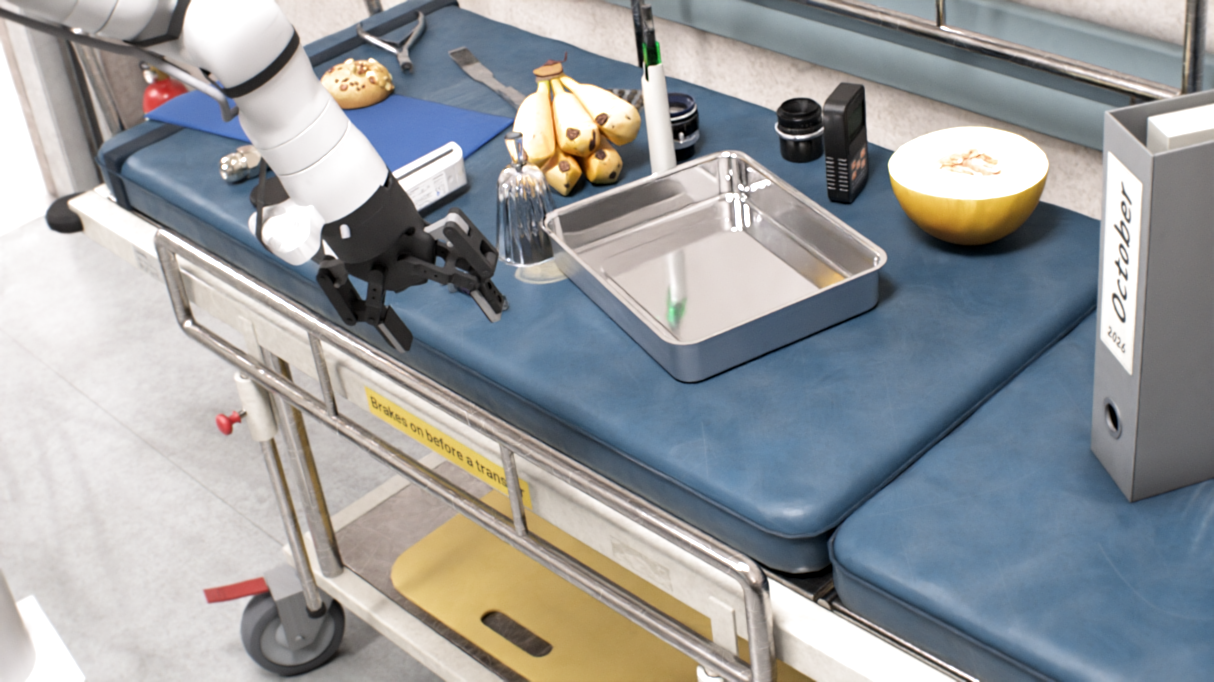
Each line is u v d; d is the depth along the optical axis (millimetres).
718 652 1435
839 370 1540
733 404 1513
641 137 1977
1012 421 1450
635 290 1690
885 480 1428
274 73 1206
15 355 3185
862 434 1457
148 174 2046
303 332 1840
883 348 1563
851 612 1377
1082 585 1267
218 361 3094
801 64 2185
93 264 3460
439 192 1865
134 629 2482
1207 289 1250
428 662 2108
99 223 2118
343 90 2109
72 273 3437
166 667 2405
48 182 3729
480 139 2009
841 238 1661
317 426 2887
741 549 1437
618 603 1506
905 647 1342
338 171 1263
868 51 2058
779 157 1900
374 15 2399
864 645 1348
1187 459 1333
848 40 2074
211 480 2784
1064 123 1887
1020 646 1231
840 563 1346
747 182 1805
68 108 3551
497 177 1930
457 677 2063
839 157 1760
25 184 3821
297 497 2723
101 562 2625
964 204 1616
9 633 1349
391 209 1298
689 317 1638
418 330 1691
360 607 2193
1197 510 1323
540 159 1826
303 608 2302
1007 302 1605
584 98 1874
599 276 1624
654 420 1506
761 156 1907
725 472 1434
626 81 2116
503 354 1622
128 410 2986
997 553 1308
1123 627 1223
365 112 2111
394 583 2213
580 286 1694
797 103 1891
